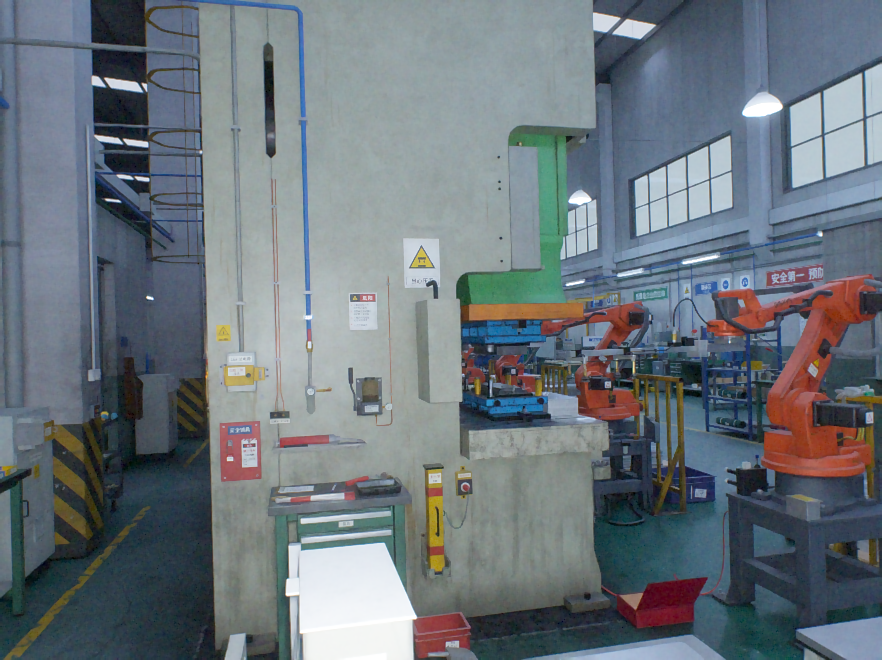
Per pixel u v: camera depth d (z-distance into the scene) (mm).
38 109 4676
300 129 3360
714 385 12314
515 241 3625
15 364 4516
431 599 3495
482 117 3584
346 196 3411
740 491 3619
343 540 2977
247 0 3306
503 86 3613
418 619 3280
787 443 3359
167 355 10545
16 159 4569
